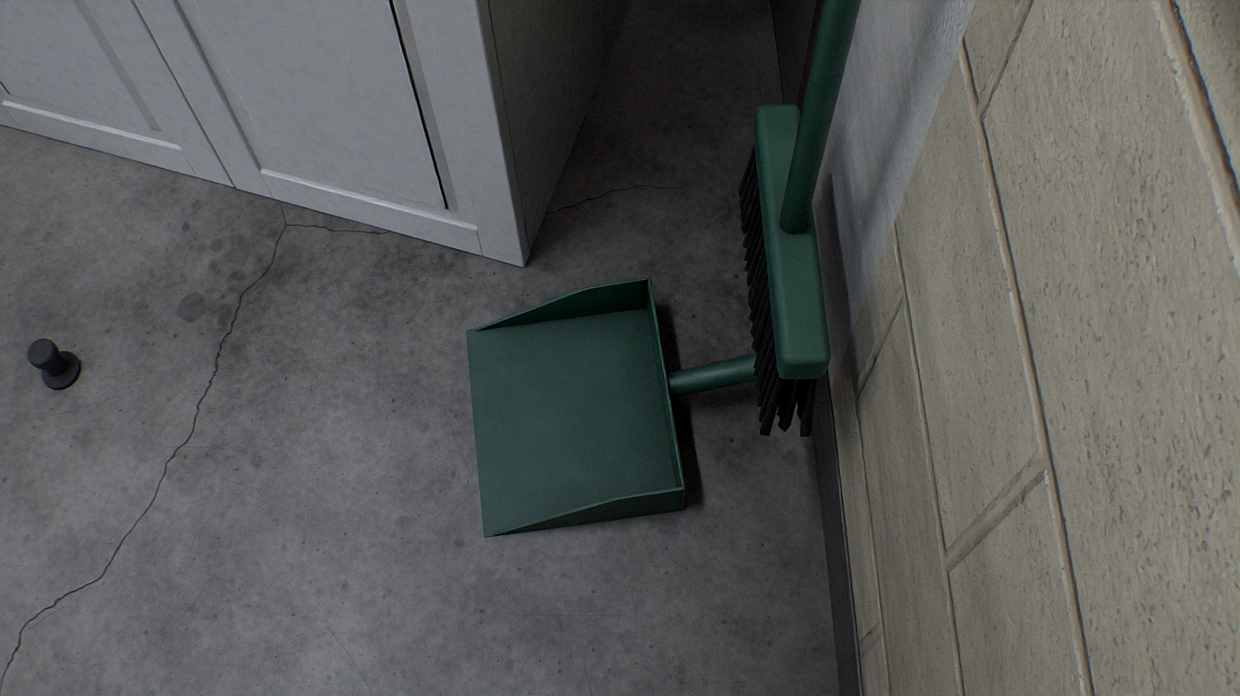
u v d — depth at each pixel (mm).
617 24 1401
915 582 794
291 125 1164
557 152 1287
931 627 753
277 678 1099
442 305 1271
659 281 1276
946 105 679
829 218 1078
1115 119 443
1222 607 370
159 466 1198
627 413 1204
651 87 1392
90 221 1336
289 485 1185
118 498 1183
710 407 1209
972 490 656
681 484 1101
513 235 1224
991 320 613
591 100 1386
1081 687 495
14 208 1349
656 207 1317
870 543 942
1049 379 529
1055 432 523
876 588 923
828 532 1118
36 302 1290
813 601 1117
